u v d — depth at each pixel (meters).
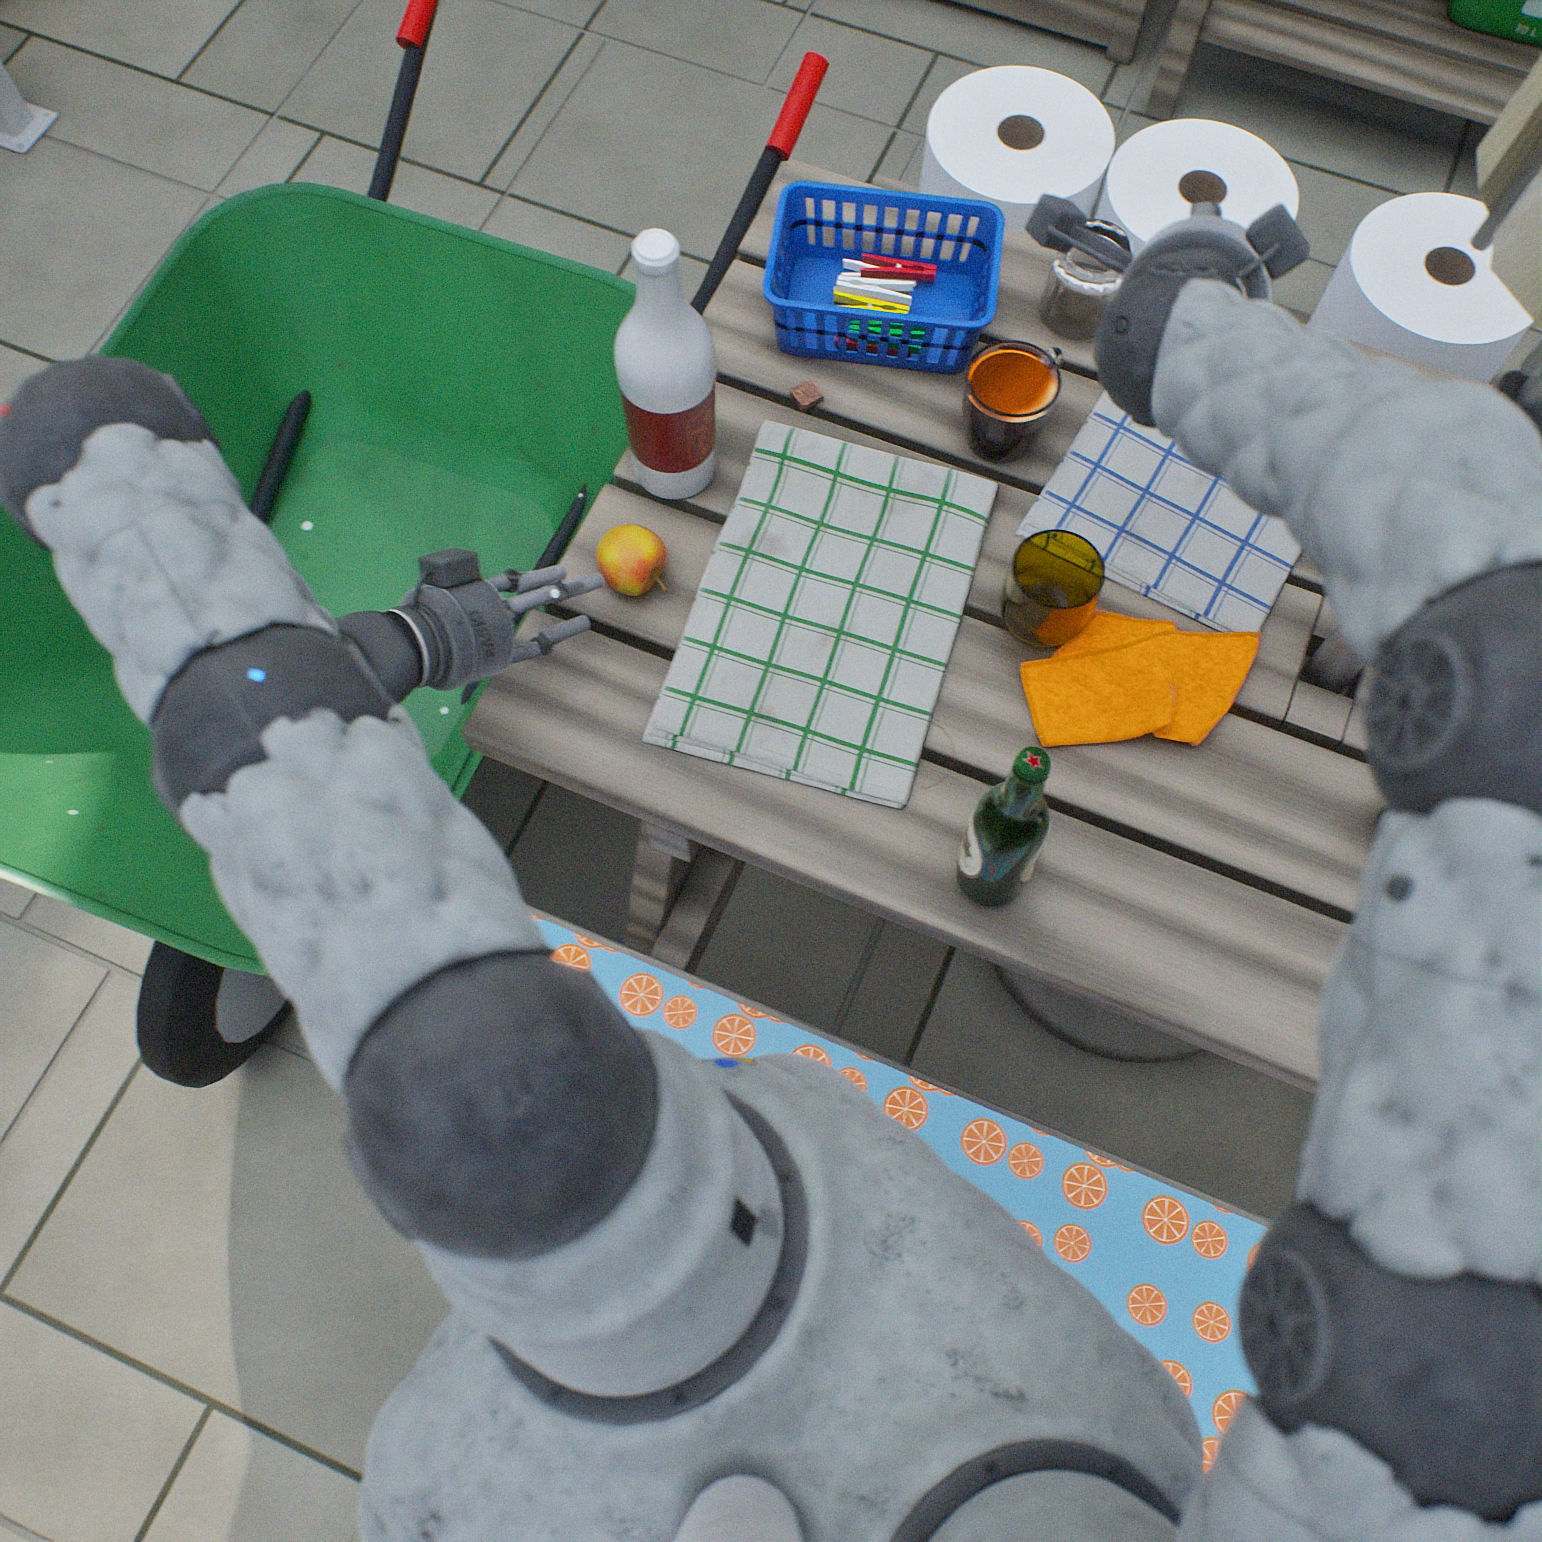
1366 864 1.151
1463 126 2.452
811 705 1.200
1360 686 1.215
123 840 1.395
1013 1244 0.724
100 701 1.580
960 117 1.522
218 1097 1.799
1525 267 0.726
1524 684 0.389
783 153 1.754
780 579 1.248
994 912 1.135
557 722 1.200
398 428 1.777
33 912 1.894
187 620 0.596
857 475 1.276
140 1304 1.702
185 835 1.428
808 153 2.426
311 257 1.682
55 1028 1.833
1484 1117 0.394
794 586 1.246
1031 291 1.382
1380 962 0.417
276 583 0.618
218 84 2.488
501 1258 0.551
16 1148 1.774
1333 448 0.491
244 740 0.566
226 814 0.567
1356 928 0.430
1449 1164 0.397
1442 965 0.402
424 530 1.740
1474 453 0.455
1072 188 1.482
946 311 1.370
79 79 2.492
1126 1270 1.302
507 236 2.353
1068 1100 1.798
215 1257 1.723
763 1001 1.848
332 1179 1.760
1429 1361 0.390
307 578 1.713
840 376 1.342
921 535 1.263
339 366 1.757
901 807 1.169
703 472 1.264
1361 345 1.357
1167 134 1.512
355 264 1.677
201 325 1.638
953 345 1.297
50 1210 1.745
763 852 1.155
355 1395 1.663
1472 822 0.397
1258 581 1.248
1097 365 0.712
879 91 2.483
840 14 2.557
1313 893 1.142
